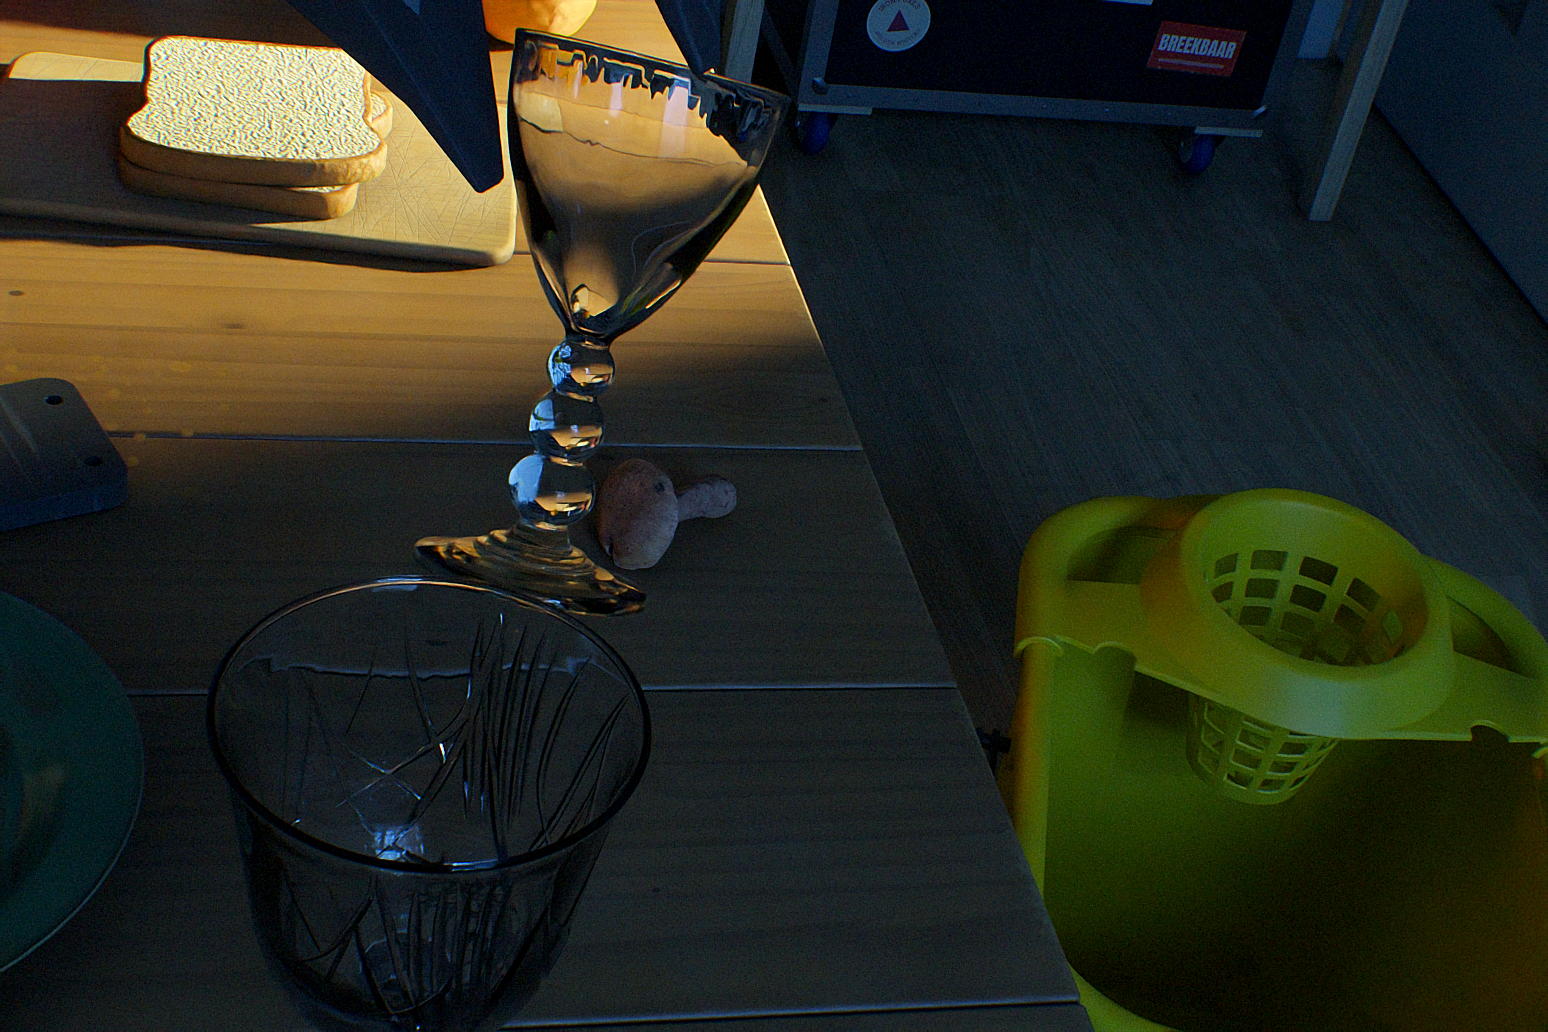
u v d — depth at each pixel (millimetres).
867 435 2271
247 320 897
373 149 961
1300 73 3205
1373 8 2678
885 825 721
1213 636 1326
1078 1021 667
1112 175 2841
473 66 592
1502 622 1433
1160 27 2656
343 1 566
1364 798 1552
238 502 802
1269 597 1518
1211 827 1598
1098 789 1589
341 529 799
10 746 674
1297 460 2365
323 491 815
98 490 778
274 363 876
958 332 2465
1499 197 2807
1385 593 1406
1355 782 1552
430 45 579
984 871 712
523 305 940
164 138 939
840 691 772
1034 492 2237
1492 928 1343
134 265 916
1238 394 2455
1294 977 1636
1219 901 1627
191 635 741
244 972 631
